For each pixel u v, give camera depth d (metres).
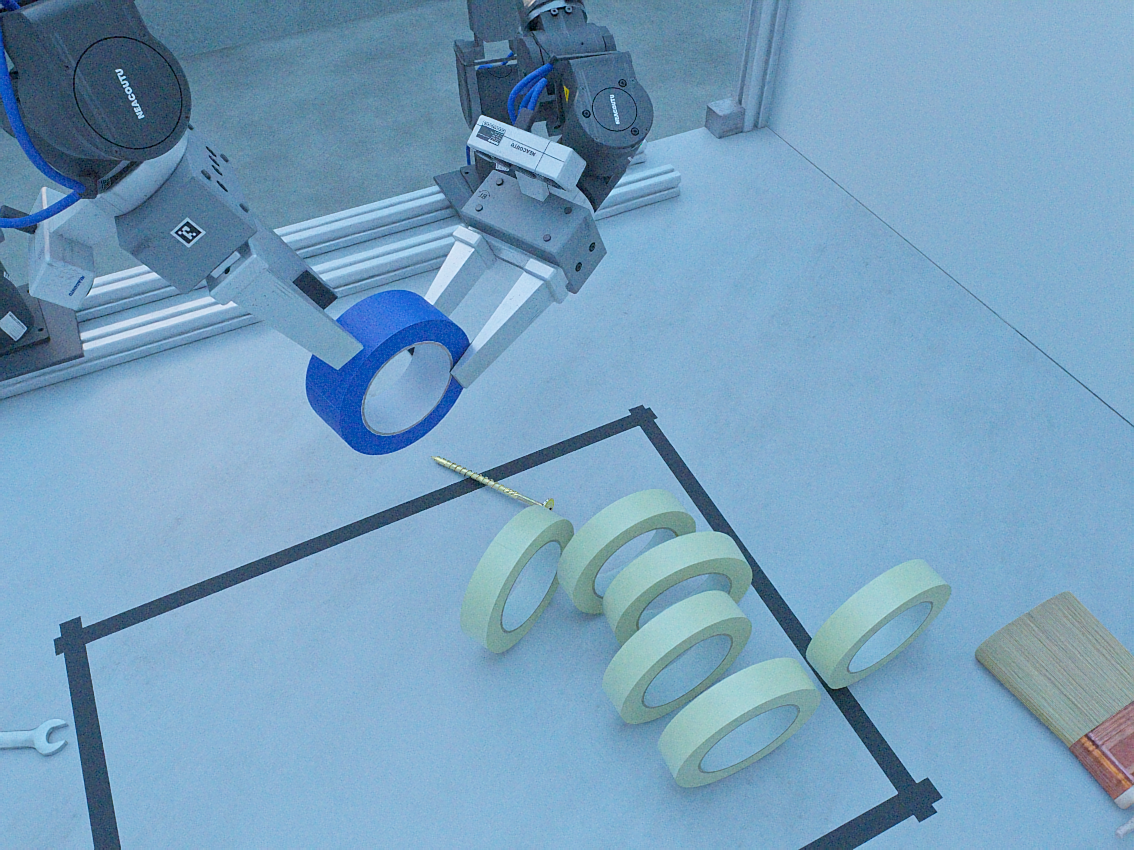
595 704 0.692
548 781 0.653
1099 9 0.774
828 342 0.962
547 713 0.688
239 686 0.702
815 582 0.765
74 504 0.819
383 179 2.406
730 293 1.016
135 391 0.913
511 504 0.819
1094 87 0.802
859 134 1.093
